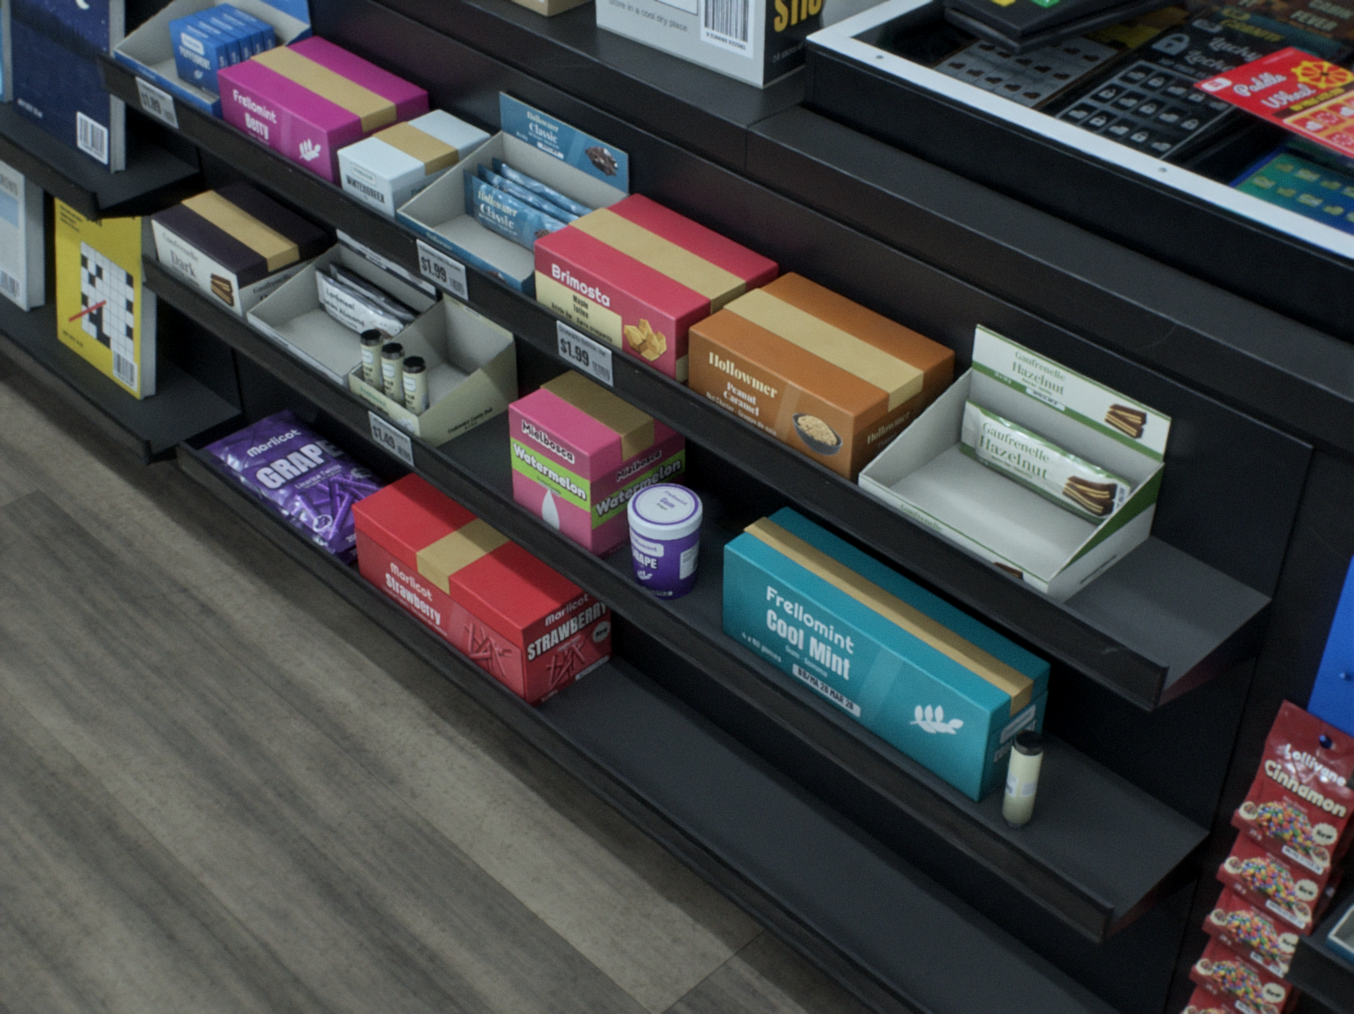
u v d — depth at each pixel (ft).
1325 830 3.967
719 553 5.145
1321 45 4.604
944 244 4.078
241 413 7.270
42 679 7.409
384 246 5.078
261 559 7.996
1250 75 4.212
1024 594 3.819
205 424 7.204
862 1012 6.152
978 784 4.373
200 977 6.266
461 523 5.943
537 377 5.592
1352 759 3.910
